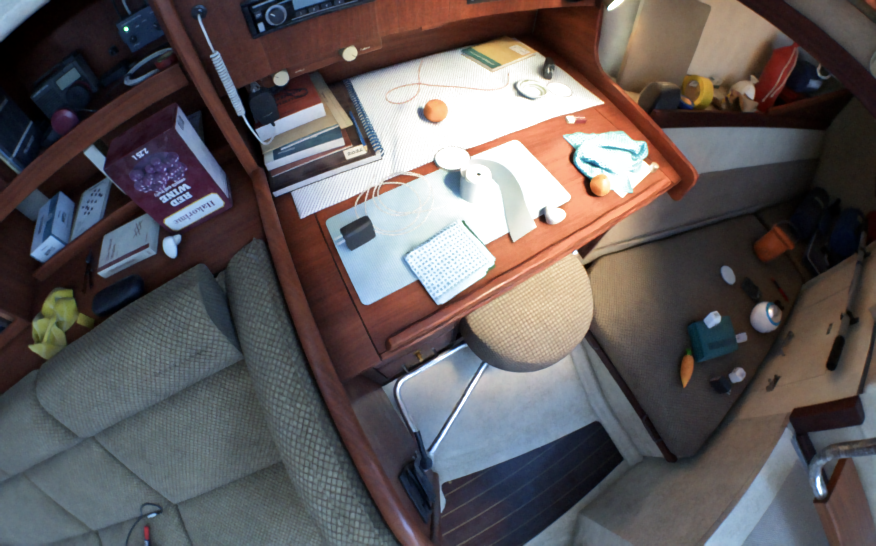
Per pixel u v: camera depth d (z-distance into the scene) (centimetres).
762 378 80.4
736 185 103.8
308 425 42.8
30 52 32.1
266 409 45.4
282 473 66.2
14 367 39.6
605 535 72.0
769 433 55.8
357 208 65.8
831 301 72.6
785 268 100.8
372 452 40.4
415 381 104.0
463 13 62.8
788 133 96.6
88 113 44.4
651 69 79.3
